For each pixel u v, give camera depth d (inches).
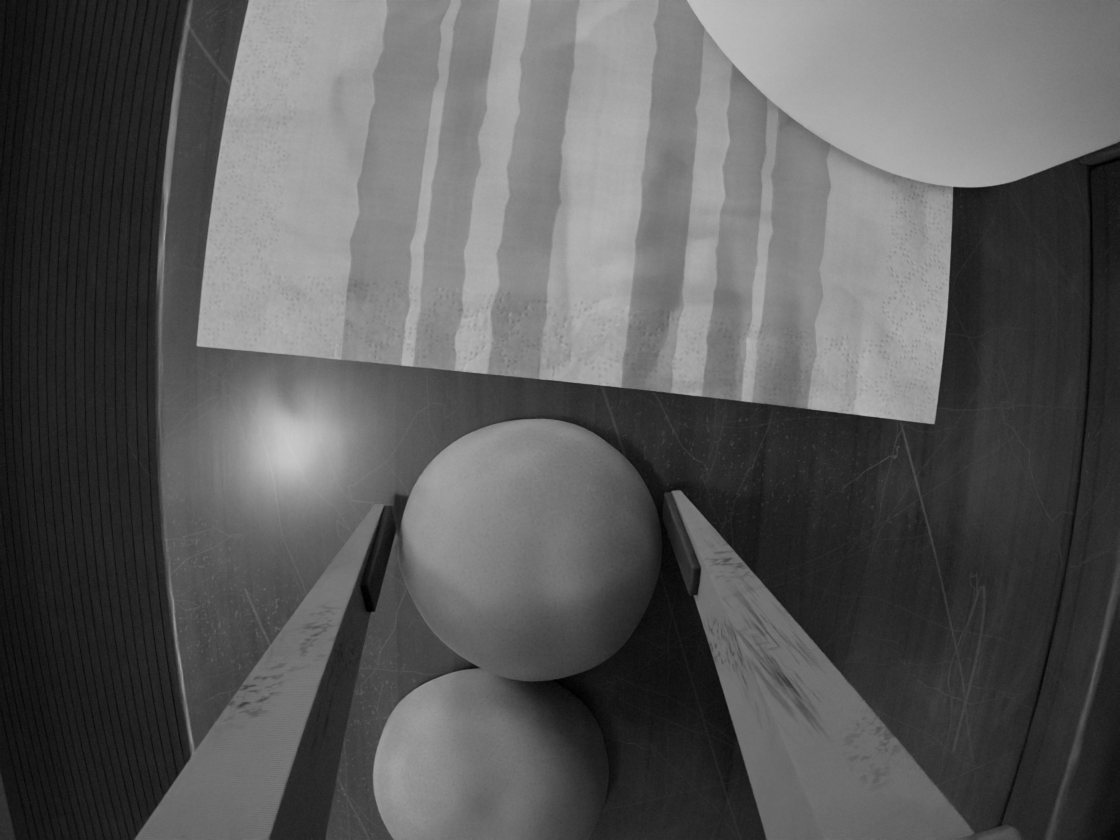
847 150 5.85
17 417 40.44
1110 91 3.35
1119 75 3.16
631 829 7.30
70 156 38.71
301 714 3.81
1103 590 6.43
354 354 6.52
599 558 5.66
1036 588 7.21
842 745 3.46
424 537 5.85
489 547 5.59
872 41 4.16
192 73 6.15
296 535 6.75
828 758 3.38
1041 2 2.89
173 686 43.16
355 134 6.29
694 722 7.16
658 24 6.29
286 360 6.55
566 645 5.74
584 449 6.05
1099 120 3.77
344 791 7.10
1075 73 3.29
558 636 5.69
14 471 40.84
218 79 6.18
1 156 38.25
